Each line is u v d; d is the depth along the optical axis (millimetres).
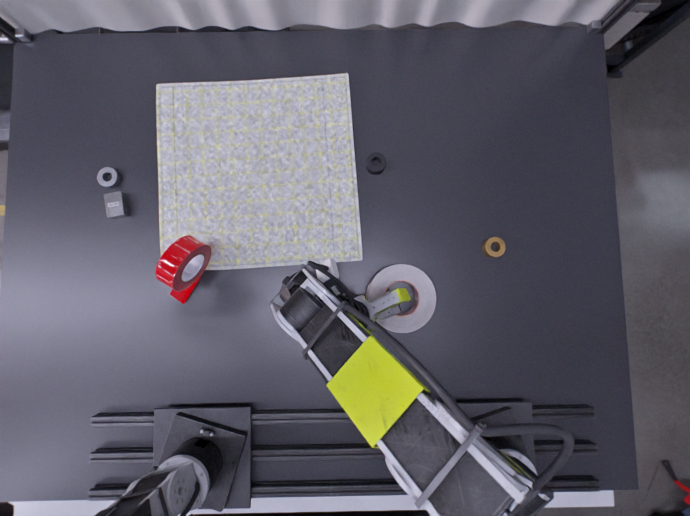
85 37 674
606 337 632
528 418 596
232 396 623
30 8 624
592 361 629
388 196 651
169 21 665
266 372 627
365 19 660
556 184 654
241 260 638
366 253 643
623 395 625
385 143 659
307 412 604
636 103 1605
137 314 634
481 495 226
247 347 630
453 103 665
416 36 675
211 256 638
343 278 640
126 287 638
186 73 669
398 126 662
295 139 655
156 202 650
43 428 619
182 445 556
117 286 638
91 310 634
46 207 649
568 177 655
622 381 626
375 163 656
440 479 237
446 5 633
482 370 628
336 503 613
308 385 625
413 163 656
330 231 642
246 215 644
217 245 640
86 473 613
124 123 661
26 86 666
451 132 661
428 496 237
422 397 274
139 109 663
